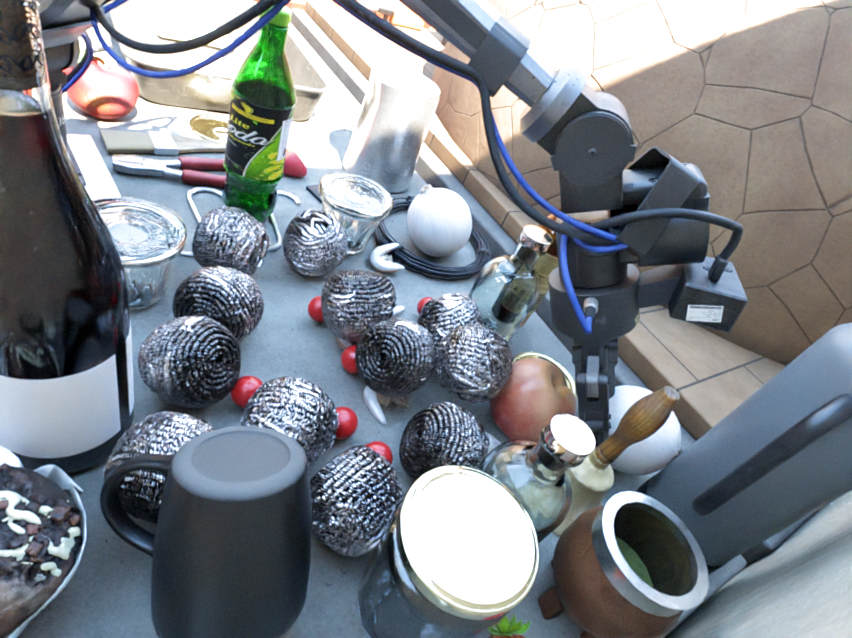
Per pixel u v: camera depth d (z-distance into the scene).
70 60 0.477
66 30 0.422
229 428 0.299
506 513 0.306
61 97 0.483
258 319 0.454
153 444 0.312
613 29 0.721
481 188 0.846
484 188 0.840
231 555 0.249
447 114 0.959
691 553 0.346
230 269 0.444
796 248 0.668
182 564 0.251
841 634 0.208
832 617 0.233
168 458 0.280
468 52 0.349
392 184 0.760
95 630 0.291
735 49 0.653
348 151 0.760
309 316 0.529
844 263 0.667
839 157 0.635
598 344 0.432
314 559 0.359
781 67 0.638
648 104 0.691
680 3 0.684
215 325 0.391
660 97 0.683
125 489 0.300
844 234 0.655
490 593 0.267
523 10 0.831
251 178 0.550
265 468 0.271
